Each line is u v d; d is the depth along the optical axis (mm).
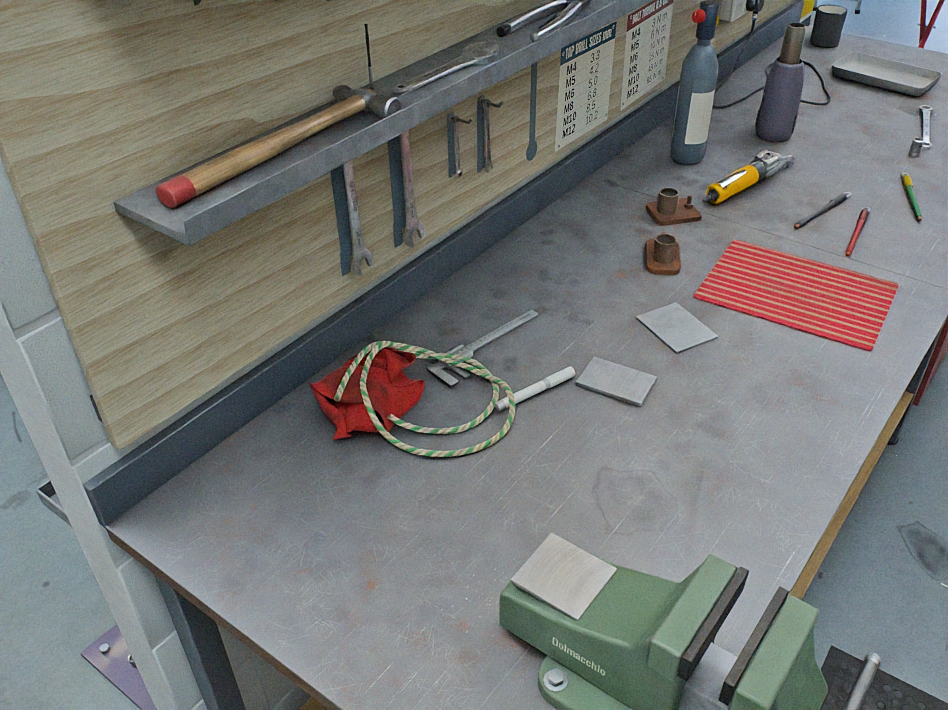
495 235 1647
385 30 1198
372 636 1001
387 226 1364
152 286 1042
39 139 864
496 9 1381
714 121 2080
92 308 986
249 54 1030
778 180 1845
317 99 1144
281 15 1046
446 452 1217
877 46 2456
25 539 2269
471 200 1528
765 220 1717
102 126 913
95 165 923
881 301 1494
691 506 1146
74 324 975
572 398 1315
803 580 1900
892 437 2479
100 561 1242
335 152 1025
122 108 924
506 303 1509
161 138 976
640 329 1447
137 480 1146
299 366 1326
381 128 1075
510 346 1415
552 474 1194
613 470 1199
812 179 1847
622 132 1918
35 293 953
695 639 792
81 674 1965
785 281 1545
